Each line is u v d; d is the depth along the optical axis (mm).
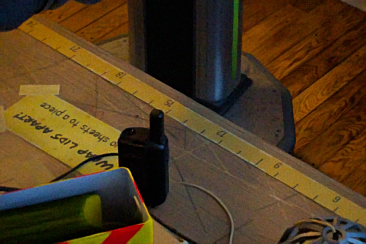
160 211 1093
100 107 1218
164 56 2248
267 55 2849
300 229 929
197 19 2143
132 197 680
